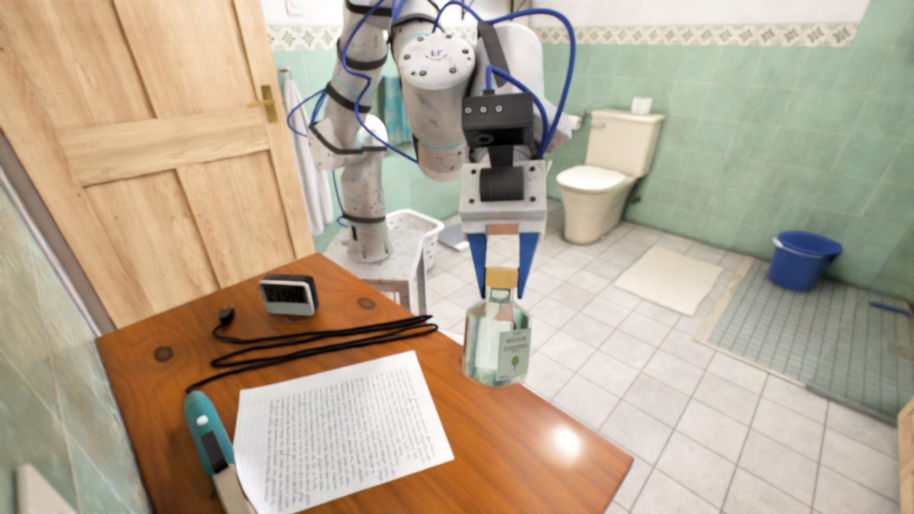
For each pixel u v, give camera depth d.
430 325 0.729
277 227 1.917
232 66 1.548
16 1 1.104
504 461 0.509
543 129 0.414
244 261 1.850
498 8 2.694
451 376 0.636
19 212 0.625
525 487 0.480
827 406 1.515
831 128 2.050
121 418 0.569
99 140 1.320
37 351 0.338
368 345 0.700
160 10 1.335
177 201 1.562
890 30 1.798
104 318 1.538
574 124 2.904
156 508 0.461
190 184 1.565
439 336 0.720
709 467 1.305
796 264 2.116
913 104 1.831
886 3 1.778
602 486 0.480
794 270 2.135
